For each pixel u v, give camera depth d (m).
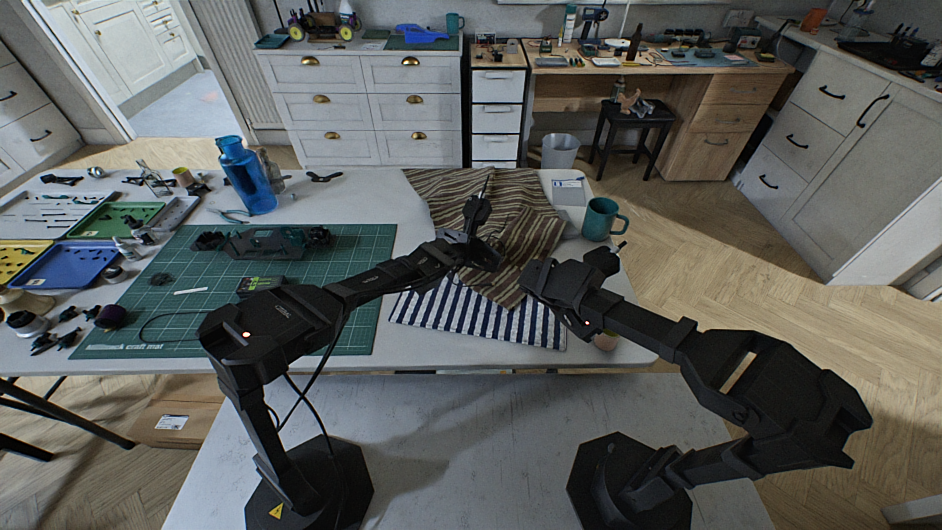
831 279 1.836
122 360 0.725
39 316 0.768
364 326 0.781
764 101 2.098
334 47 1.989
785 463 0.306
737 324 1.694
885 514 1.171
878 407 1.429
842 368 1.544
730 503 0.644
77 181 1.156
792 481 1.247
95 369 0.711
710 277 1.900
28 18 2.221
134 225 0.909
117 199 1.093
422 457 0.690
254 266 0.902
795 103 2.009
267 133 2.759
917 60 1.670
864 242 1.667
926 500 1.068
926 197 1.470
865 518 1.177
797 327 1.686
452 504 0.638
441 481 0.663
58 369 0.711
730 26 2.289
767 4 2.240
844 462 0.284
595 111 2.519
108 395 1.434
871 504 1.204
